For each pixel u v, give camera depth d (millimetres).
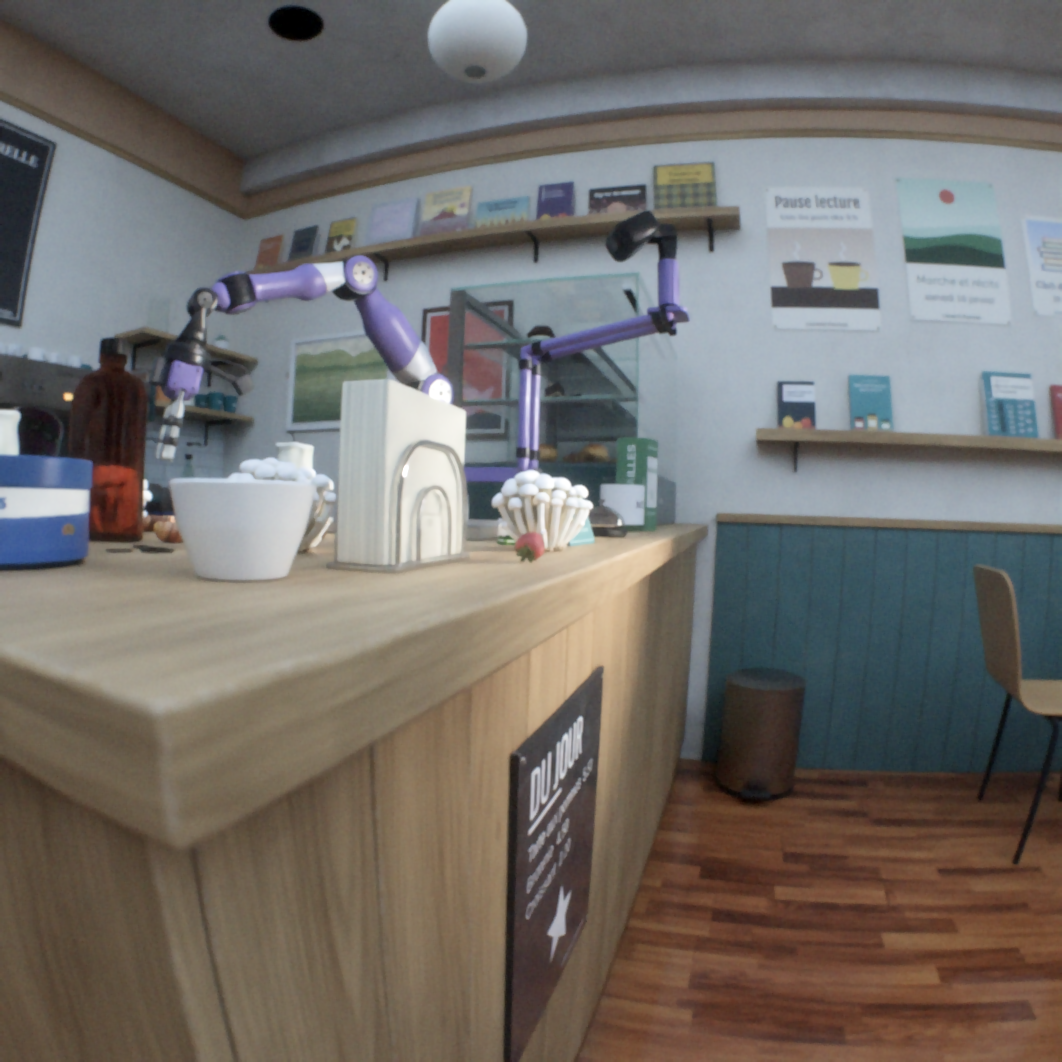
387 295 2779
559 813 586
